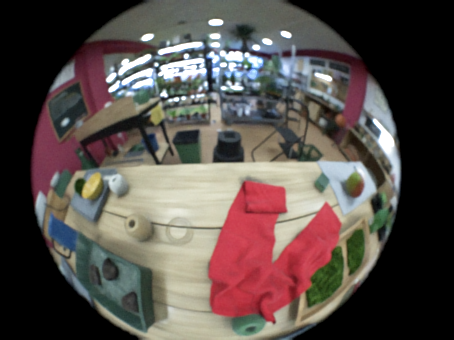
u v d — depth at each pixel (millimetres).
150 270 162
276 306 90
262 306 90
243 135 1932
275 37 1425
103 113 611
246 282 146
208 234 243
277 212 258
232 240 220
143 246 211
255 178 348
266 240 217
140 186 343
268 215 254
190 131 1297
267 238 216
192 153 1285
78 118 744
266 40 1810
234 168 381
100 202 260
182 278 166
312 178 331
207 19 871
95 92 872
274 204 261
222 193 319
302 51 1558
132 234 182
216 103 3044
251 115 2101
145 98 828
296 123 2450
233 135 1193
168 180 357
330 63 923
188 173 375
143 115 791
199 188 333
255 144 1740
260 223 239
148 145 972
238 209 279
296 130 2151
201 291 146
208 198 310
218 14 648
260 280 135
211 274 160
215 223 261
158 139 2011
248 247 206
